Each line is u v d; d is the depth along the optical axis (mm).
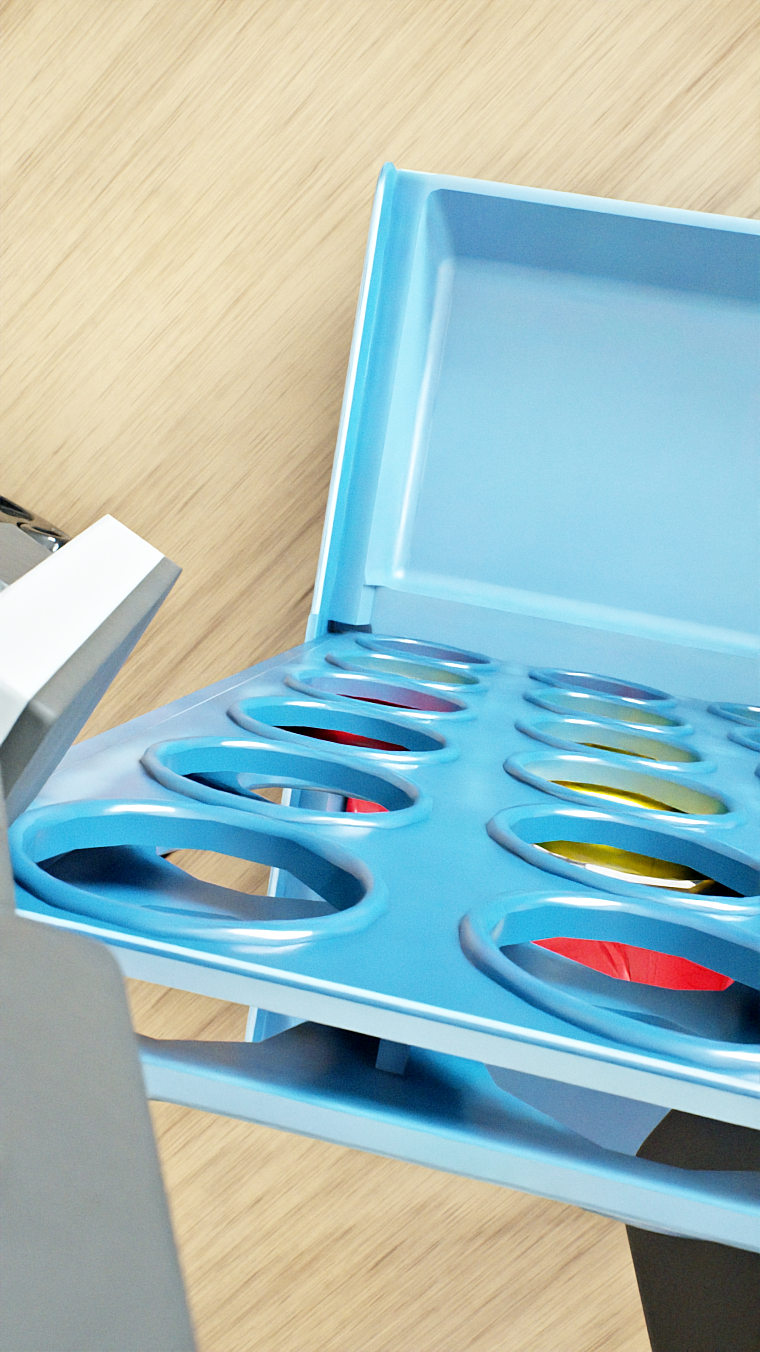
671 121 247
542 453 257
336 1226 286
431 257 250
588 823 127
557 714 186
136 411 270
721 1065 72
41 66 265
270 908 106
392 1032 73
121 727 135
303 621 270
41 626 69
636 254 243
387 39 254
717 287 246
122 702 279
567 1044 72
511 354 256
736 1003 104
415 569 264
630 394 253
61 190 267
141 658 277
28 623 68
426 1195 281
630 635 250
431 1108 77
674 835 126
